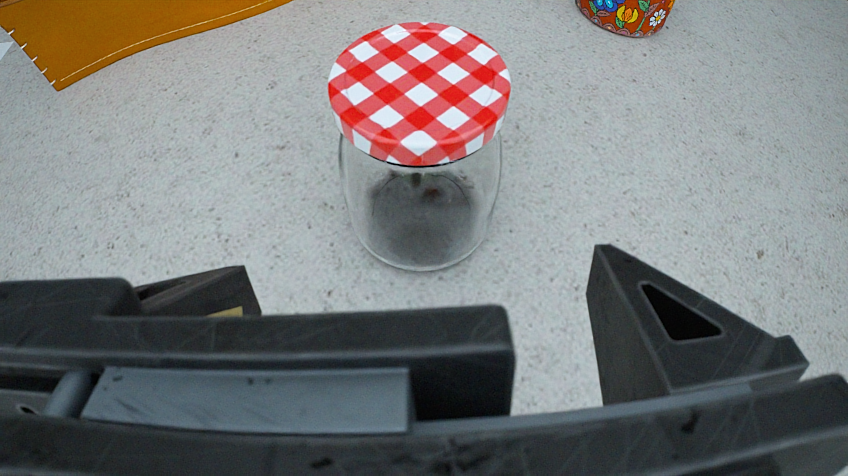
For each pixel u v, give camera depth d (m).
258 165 0.264
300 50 0.312
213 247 0.239
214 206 0.251
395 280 0.232
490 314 0.053
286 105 0.287
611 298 0.097
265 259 0.236
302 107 0.286
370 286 0.230
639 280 0.094
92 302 0.058
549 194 0.257
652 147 0.276
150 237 0.241
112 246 0.238
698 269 0.236
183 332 0.053
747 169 0.271
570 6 0.344
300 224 0.246
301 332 0.052
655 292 0.092
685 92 0.302
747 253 0.241
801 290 0.230
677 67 0.315
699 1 0.365
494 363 0.050
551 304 0.227
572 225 0.248
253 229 0.244
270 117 0.282
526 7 0.341
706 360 0.073
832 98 0.314
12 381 0.057
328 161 0.266
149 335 0.052
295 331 0.052
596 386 0.207
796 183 0.268
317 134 0.275
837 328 0.218
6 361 0.051
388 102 0.155
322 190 0.256
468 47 0.169
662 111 0.291
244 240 0.241
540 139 0.276
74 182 0.259
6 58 0.326
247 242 0.240
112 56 0.308
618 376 0.093
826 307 0.225
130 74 0.306
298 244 0.240
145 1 0.285
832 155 0.282
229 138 0.274
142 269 0.231
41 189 0.257
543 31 0.326
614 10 0.309
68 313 0.056
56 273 0.228
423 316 0.053
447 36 0.172
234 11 0.322
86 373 0.054
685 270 0.236
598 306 0.106
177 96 0.293
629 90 0.299
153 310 0.069
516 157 0.269
